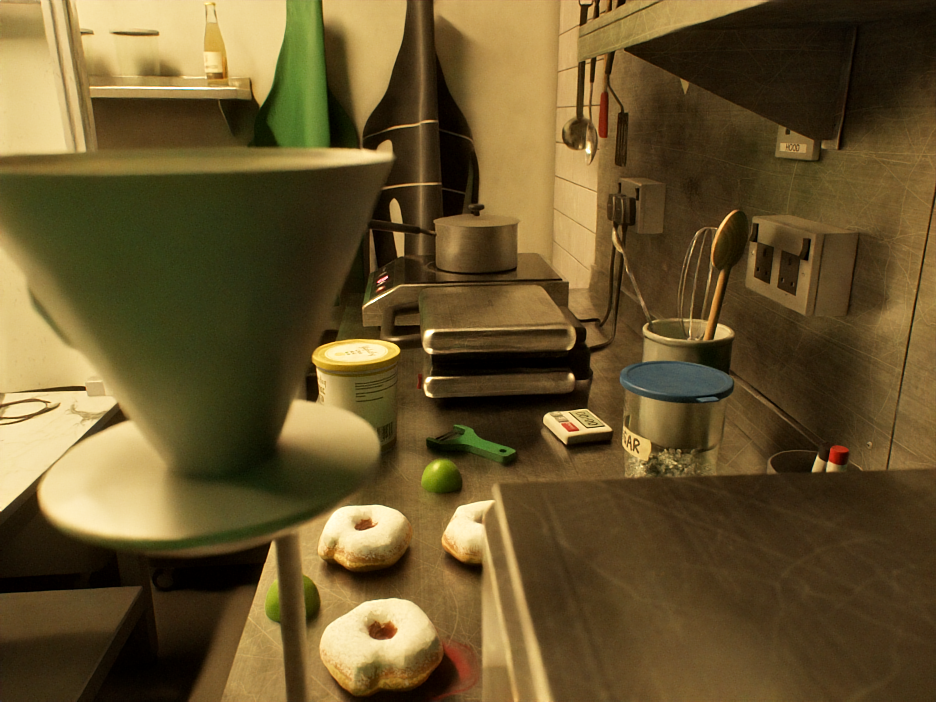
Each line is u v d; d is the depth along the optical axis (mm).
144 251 176
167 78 2215
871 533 286
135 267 178
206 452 221
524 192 2393
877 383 756
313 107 2155
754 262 911
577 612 241
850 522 294
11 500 1269
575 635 230
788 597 248
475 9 2231
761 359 1000
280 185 177
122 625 1733
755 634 231
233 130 2259
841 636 230
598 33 758
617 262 1673
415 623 594
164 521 204
